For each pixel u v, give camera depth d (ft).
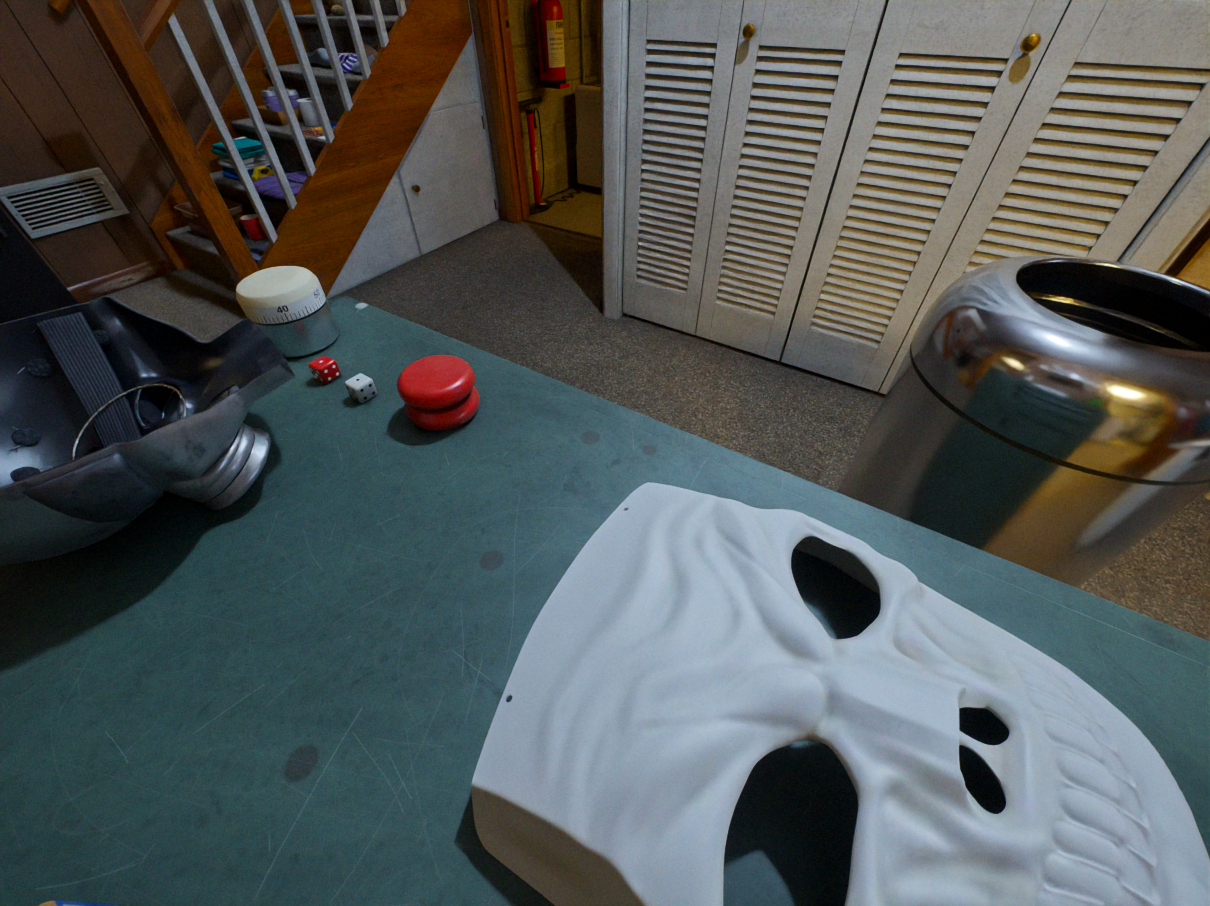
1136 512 1.816
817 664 0.578
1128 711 0.711
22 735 0.696
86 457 0.696
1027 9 3.384
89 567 0.894
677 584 0.666
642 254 6.256
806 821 0.621
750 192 5.092
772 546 0.721
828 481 4.686
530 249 8.695
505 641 0.791
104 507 0.756
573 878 0.540
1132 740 0.564
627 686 0.576
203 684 0.745
